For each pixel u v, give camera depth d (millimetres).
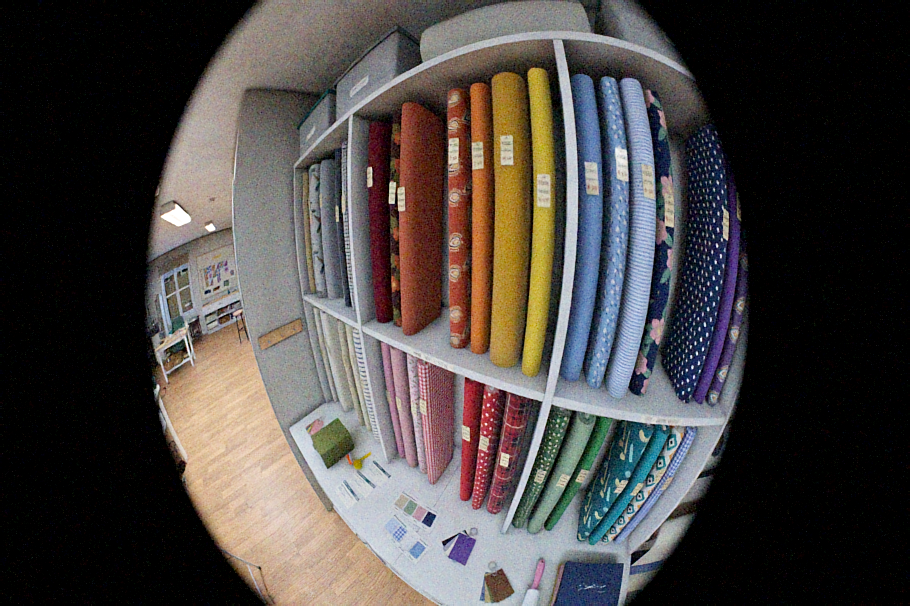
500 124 361
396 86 422
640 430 317
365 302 703
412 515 660
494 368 487
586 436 385
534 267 398
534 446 429
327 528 1042
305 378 1086
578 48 208
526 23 254
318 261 906
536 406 712
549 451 449
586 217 331
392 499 720
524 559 459
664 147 185
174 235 1235
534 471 498
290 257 945
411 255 572
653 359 284
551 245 373
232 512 616
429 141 544
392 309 719
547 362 489
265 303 829
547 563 416
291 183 867
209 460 842
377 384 791
